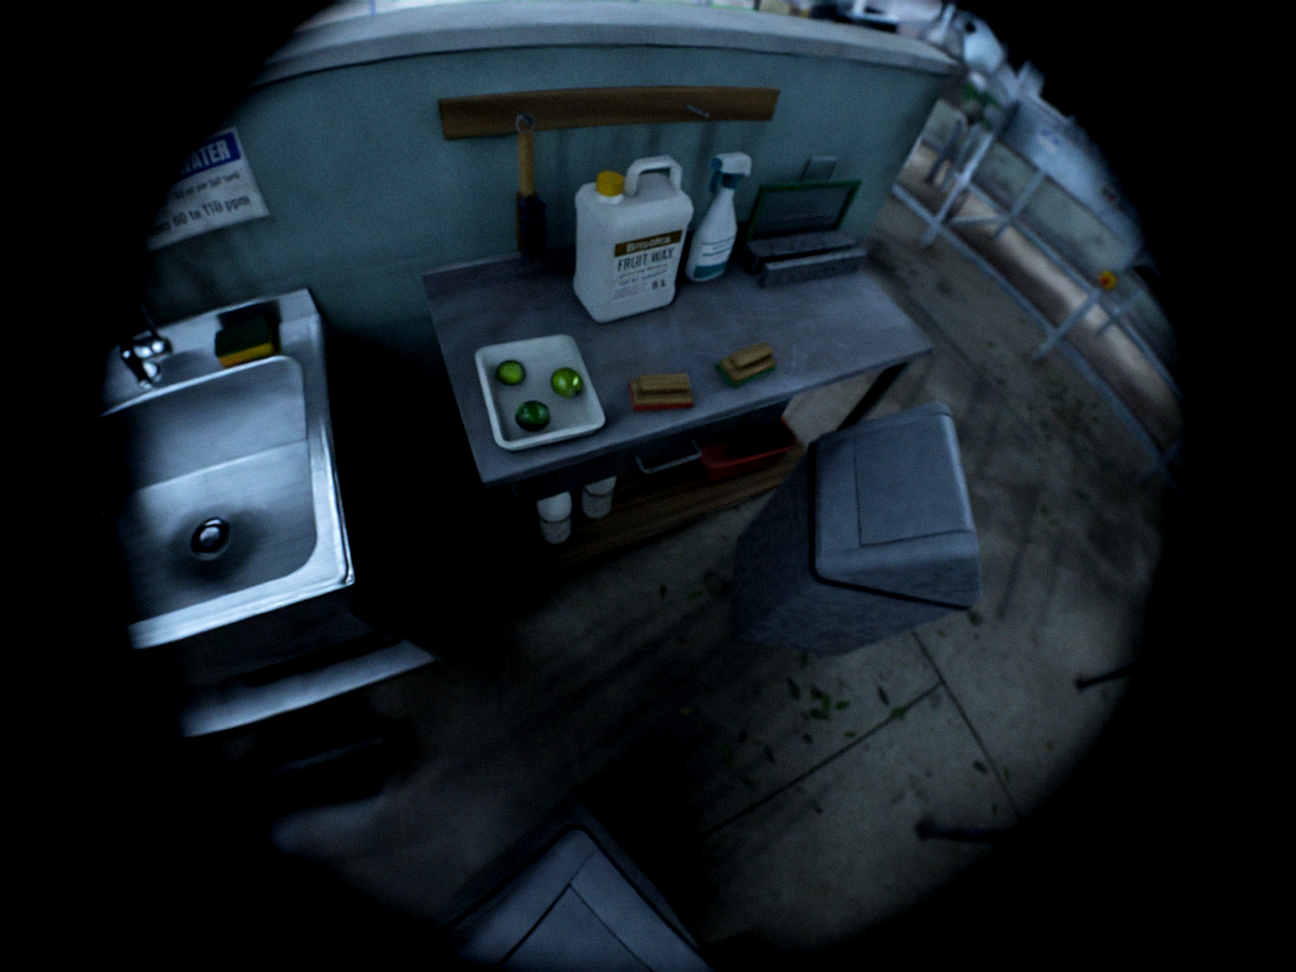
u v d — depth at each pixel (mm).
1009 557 1766
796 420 1982
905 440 951
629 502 1385
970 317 2587
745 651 1456
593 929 529
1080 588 1731
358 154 662
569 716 1294
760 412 951
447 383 1146
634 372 885
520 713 1280
